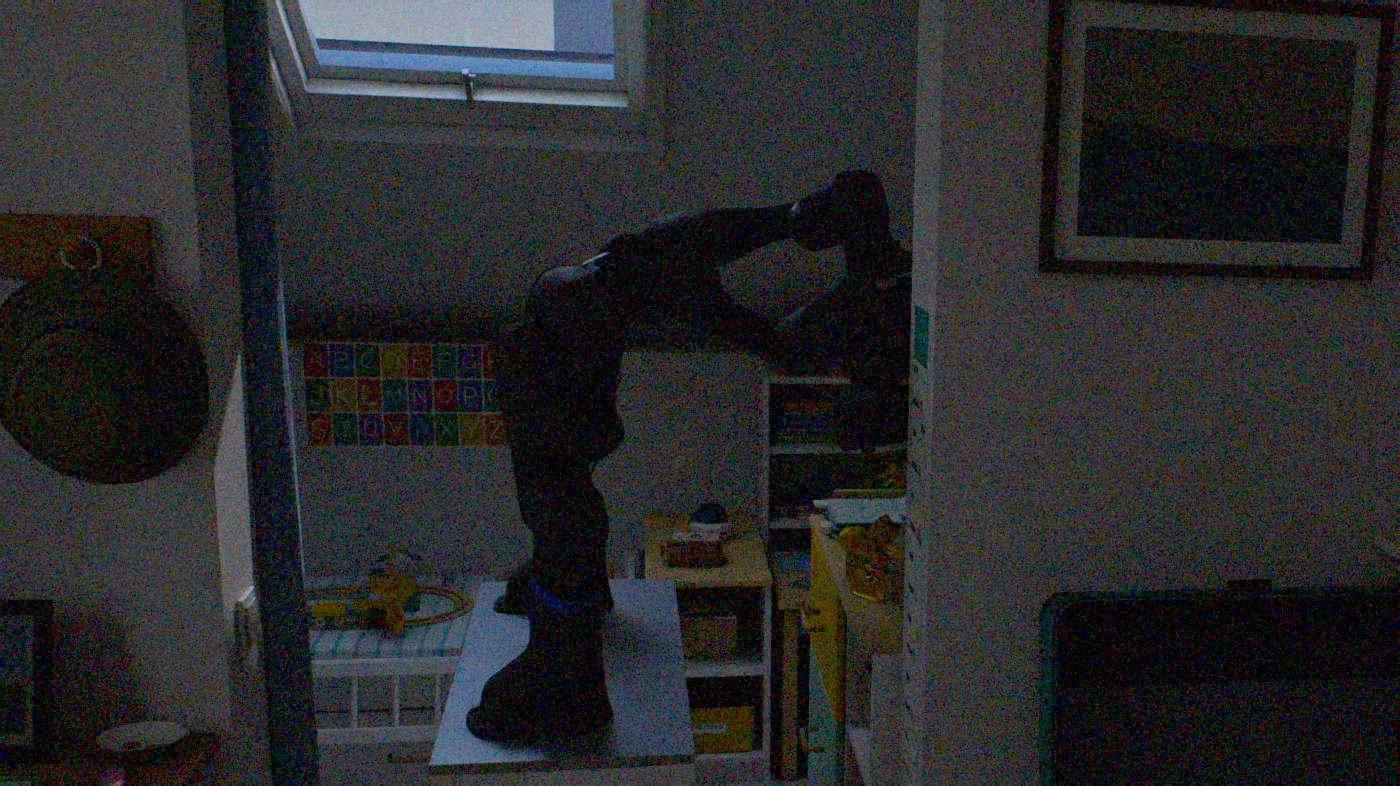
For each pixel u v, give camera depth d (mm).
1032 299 2520
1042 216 2478
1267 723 2699
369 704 4233
